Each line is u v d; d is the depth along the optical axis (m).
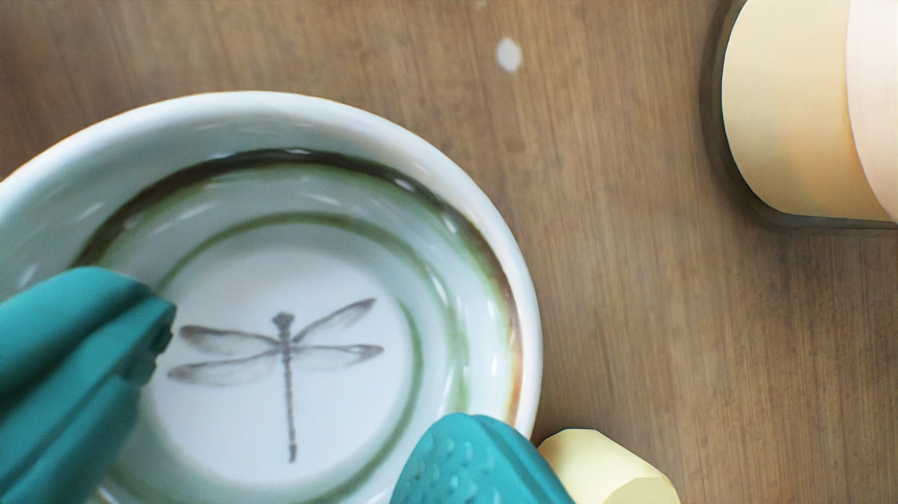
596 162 0.118
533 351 0.085
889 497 0.186
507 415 0.088
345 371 0.088
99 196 0.063
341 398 0.088
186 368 0.077
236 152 0.070
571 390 0.120
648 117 0.123
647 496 0.099
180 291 0.076
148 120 0.060
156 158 0.064
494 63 0.105
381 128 0.072
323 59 0.090
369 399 0.090
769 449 0.154
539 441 0.118
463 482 0.054
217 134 0.066
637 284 0.126
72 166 0.057
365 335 0.089
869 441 0.177
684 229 0.131
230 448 0.081
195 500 0.079
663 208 0.127
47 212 0.059
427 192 0.080
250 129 0.067
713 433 0.143
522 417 0.086
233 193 0.075
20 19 0.073
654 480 0.099
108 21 0.077
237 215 0.077
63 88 0.075
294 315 0.083
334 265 0.085
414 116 0.098
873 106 0.091
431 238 0.087
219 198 0.075
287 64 0.088
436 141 0.101
